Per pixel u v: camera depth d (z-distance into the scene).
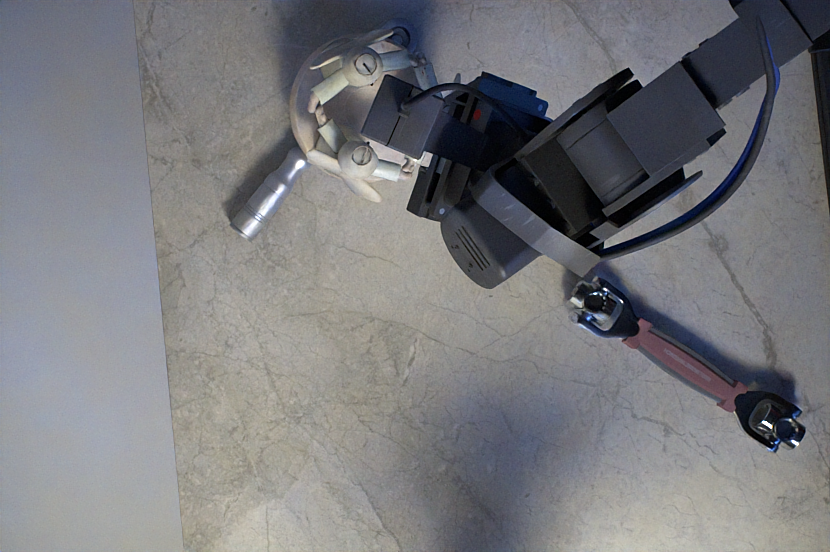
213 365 0.886
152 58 0.896
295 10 0.898
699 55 0.490
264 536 0.880
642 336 0.858
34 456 0.567
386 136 0.585
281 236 0.890
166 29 0.897
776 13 0.463
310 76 0.841
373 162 0.758
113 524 0.694
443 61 0.896
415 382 0.885
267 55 0.897
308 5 0.898
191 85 0.896
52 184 0.642
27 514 0.549
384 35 0.760
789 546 0.880
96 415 0.681
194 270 0.889
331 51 0.774
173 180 0.892
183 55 0.897
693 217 0.536
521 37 0.897
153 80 0.896
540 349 0.886
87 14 0.756
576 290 0.878
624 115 0.503
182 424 0.884
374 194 0.795
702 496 0.881
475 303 0.888
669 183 0.562
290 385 0.885
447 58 0.896
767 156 0.893
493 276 0.565
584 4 0.898
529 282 0.889
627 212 0.569
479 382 0.885
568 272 0.889
